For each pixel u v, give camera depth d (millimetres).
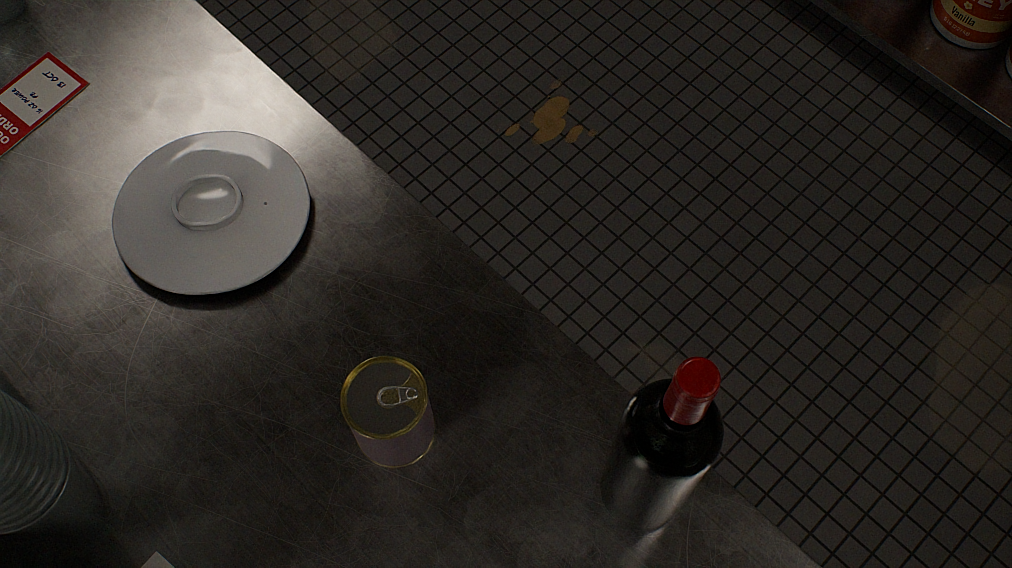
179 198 988
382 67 2200
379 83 2181
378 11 2268
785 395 1871
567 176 2078
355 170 1033
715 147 2109
